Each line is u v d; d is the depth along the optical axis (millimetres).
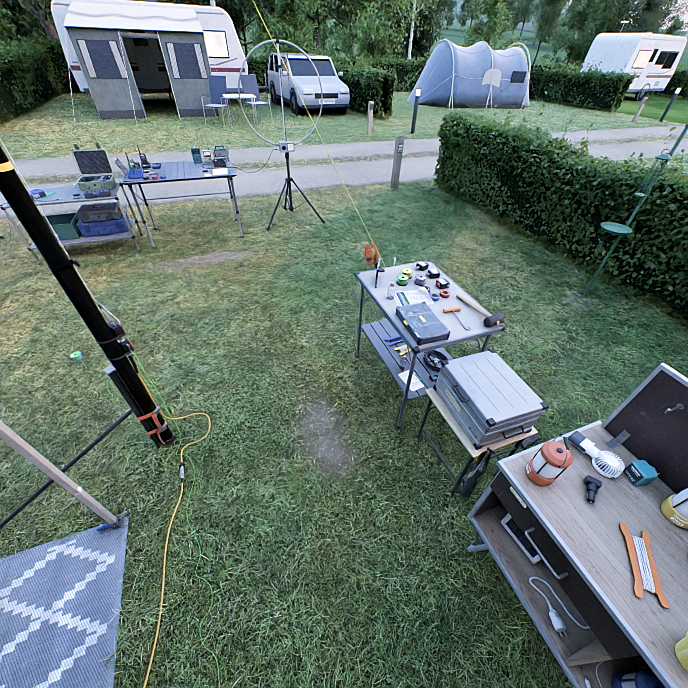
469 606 1416
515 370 2474
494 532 1367
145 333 2651
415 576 1499
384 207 4881
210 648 1302
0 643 1292
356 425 2078
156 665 1263
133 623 1351
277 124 9495
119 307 2918
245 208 4699
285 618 1373
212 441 1973
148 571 1481
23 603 1384
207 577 1474
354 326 2816
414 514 1698
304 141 7932
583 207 3397
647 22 32966
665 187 2717
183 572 1485
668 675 749
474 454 1460
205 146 7319
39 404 2124
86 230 3419
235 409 2141
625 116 12819
